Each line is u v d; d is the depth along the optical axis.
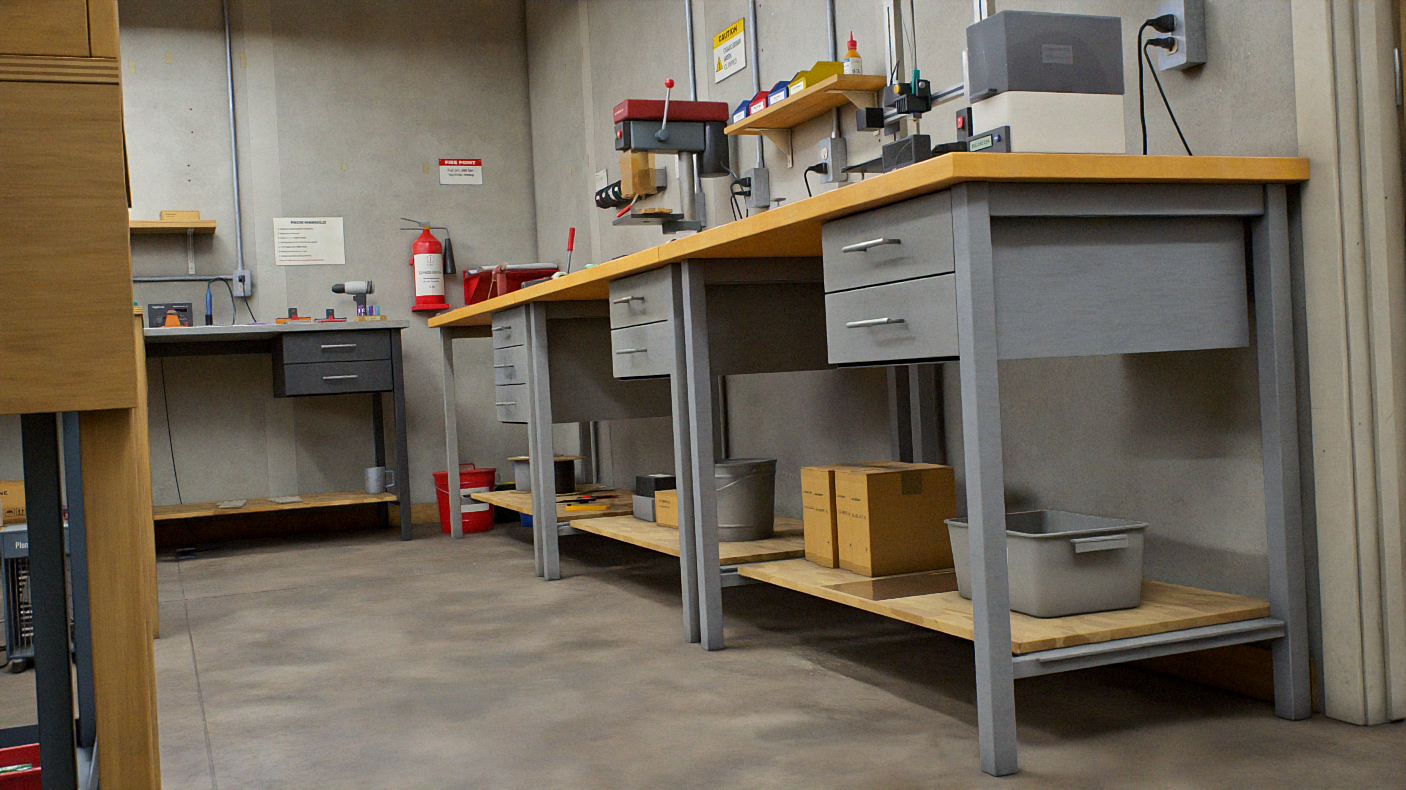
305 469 6.052
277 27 6.028
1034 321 2.051
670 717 2.413
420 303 6.138
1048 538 2.186
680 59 4.652
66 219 0.994
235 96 5.958
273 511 5.999
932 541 2.790
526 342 4.275
